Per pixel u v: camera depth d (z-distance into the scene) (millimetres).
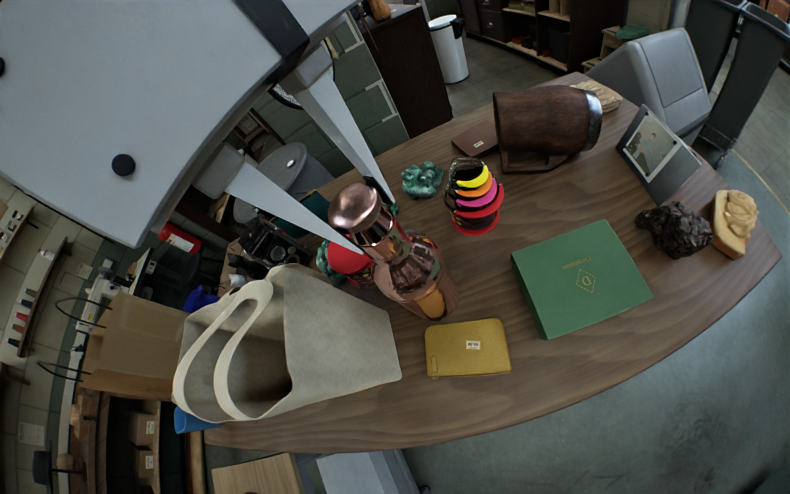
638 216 259
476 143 454
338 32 854
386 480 648
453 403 277
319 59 88
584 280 237
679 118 351
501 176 414
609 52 1081
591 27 1048
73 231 1086
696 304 183
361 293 422
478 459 715
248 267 525
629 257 221
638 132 268
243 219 849
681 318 189
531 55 1649
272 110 1084
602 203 307
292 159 915
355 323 263
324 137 1300
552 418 682
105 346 173
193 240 1575
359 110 1209
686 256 192
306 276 224
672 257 223
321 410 342
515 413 240
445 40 1642
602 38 1107
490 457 702
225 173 77
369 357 261
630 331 219
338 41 887
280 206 103
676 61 303
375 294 409
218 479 422
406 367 326
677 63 304
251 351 349
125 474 764
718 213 181
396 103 1440
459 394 279
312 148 1340
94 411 641
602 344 230
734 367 374
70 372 768
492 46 2148
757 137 520
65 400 651
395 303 385
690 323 179
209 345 282
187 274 1479
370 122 1285
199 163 69
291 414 358
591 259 243
